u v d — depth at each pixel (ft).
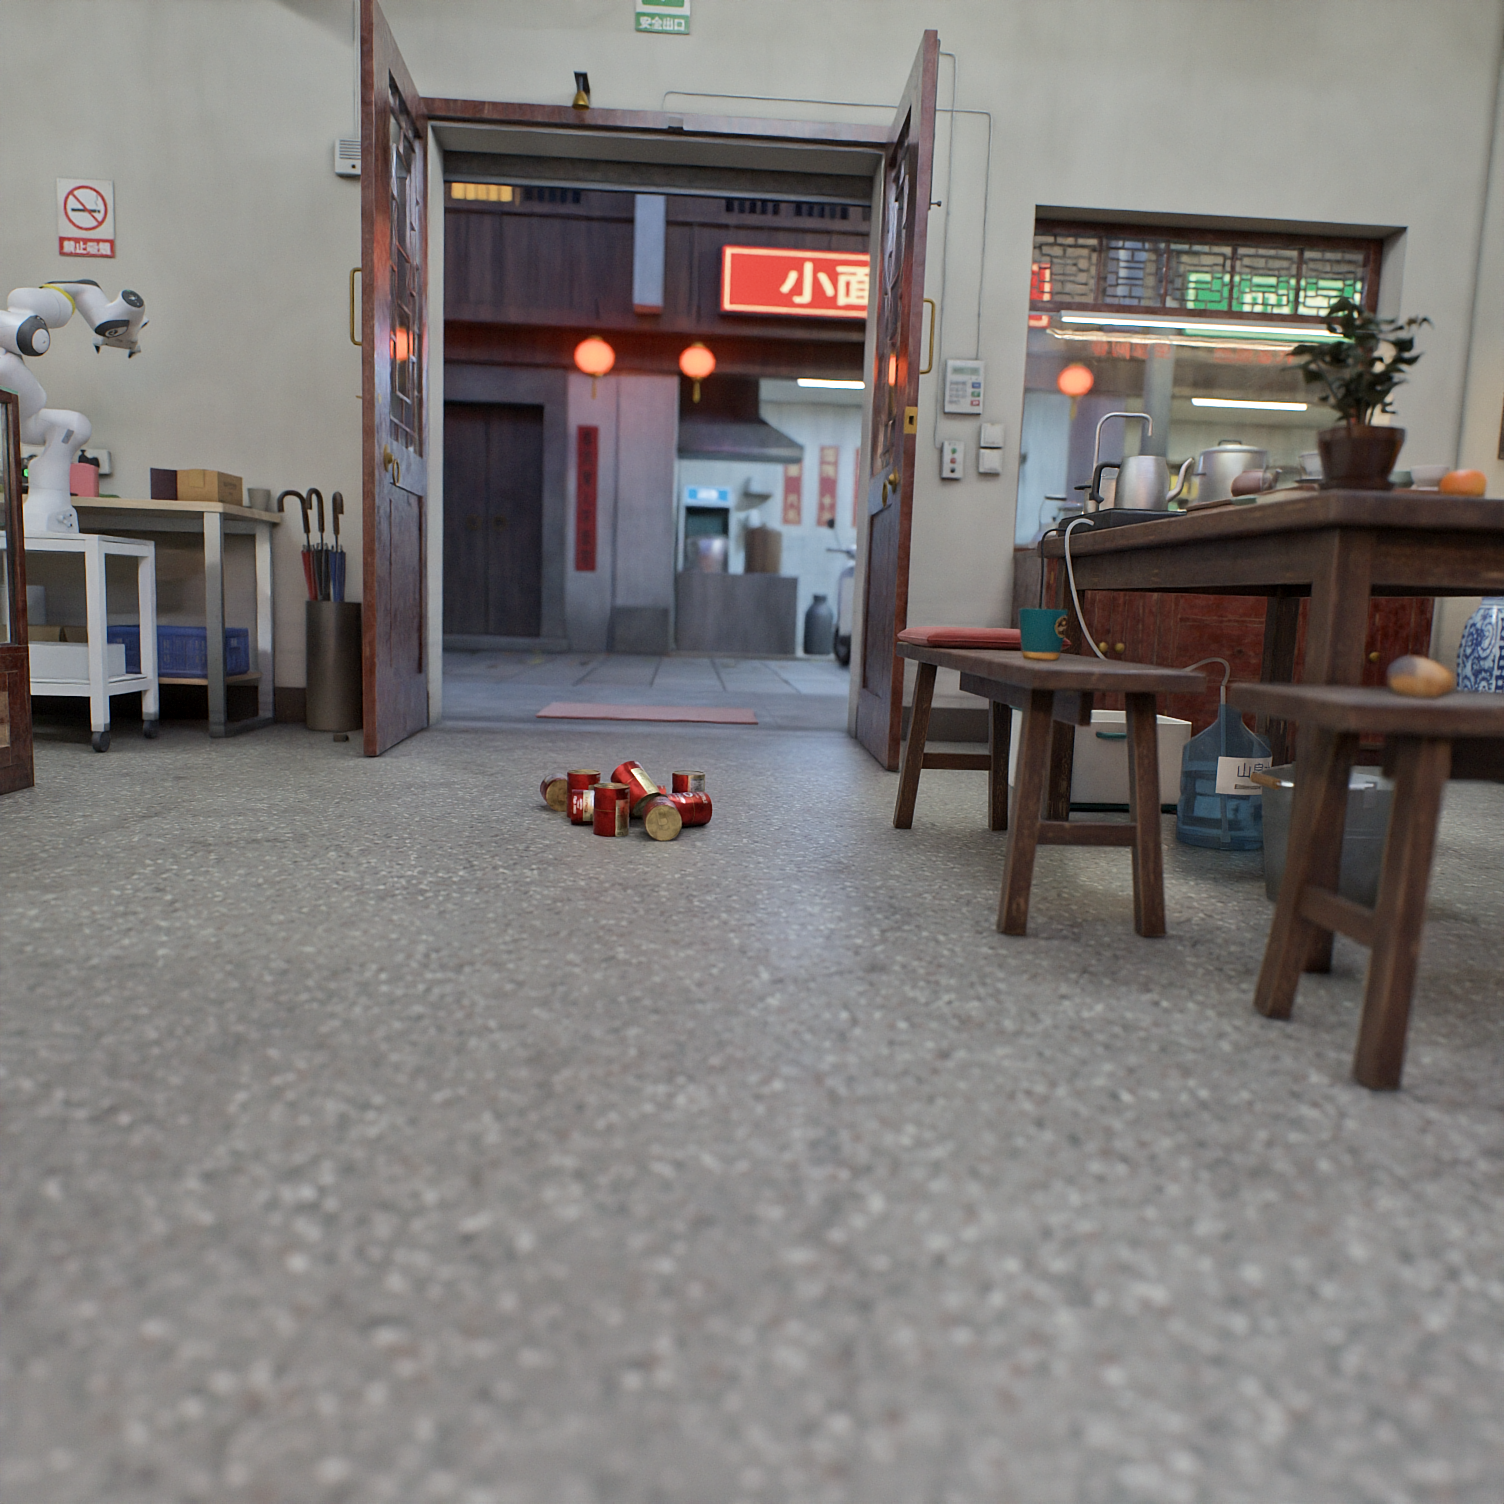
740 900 6.920
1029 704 6.332
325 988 5.136
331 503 14.797
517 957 5.675
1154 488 8.770
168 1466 2.328
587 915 6.470
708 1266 3.098
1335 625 5.675
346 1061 4.352
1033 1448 2.467
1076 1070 4.524
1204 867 8.322
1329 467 5.714
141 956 5.481
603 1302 2.923
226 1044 4.471
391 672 13.019
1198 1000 5.410
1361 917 4.625
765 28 14.390
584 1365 2.680
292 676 15.040
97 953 5.501
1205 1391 2.670
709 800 9.107
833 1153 3.764
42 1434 2.402
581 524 36.349
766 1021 4.931
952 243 14.848
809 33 14.428
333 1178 3.487
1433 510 5.465
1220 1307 2.998
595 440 36.053
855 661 15.760
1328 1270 3.189
